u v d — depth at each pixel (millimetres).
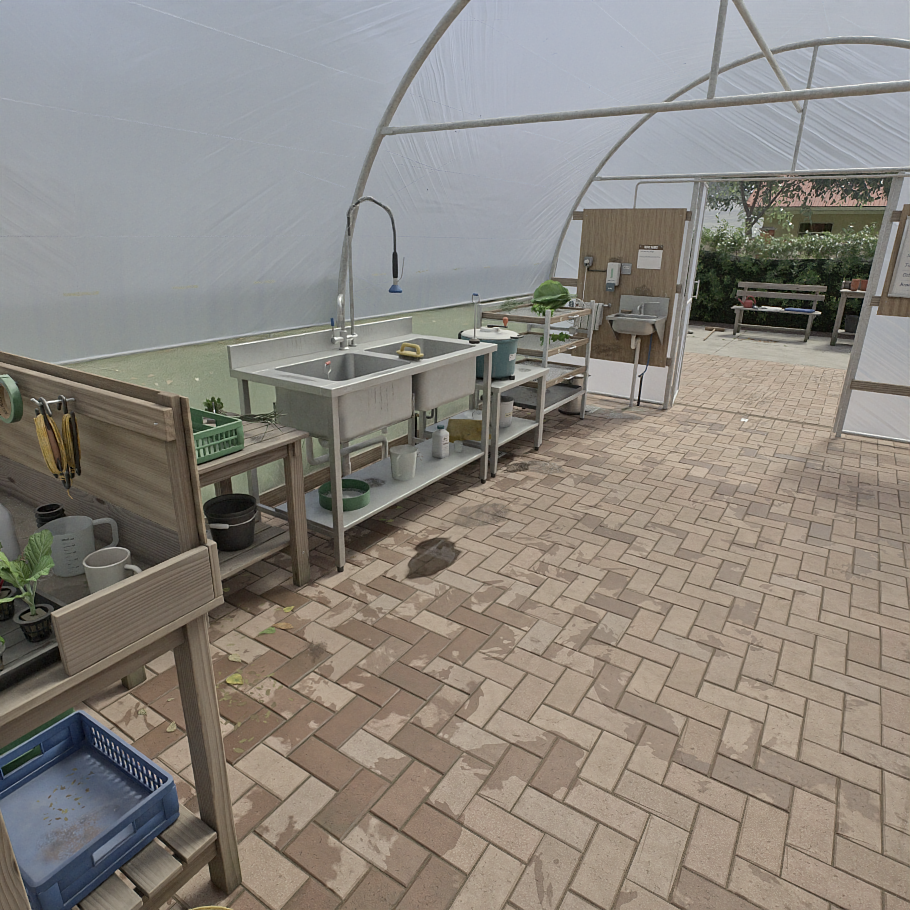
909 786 1816
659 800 1755
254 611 2586
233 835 1451
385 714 2048
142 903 1262
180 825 1414
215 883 1499
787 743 1963
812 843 1639
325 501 3018
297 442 2550
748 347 9145
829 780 1831
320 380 2697
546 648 2397
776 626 2555
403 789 1774
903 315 4540
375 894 1491
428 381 3251
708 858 1594
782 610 2668
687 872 1557
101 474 1352
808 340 9891
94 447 1335
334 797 1749
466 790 1774
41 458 1501
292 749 1904
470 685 2187
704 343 9418
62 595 1231
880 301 4592
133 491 1294
